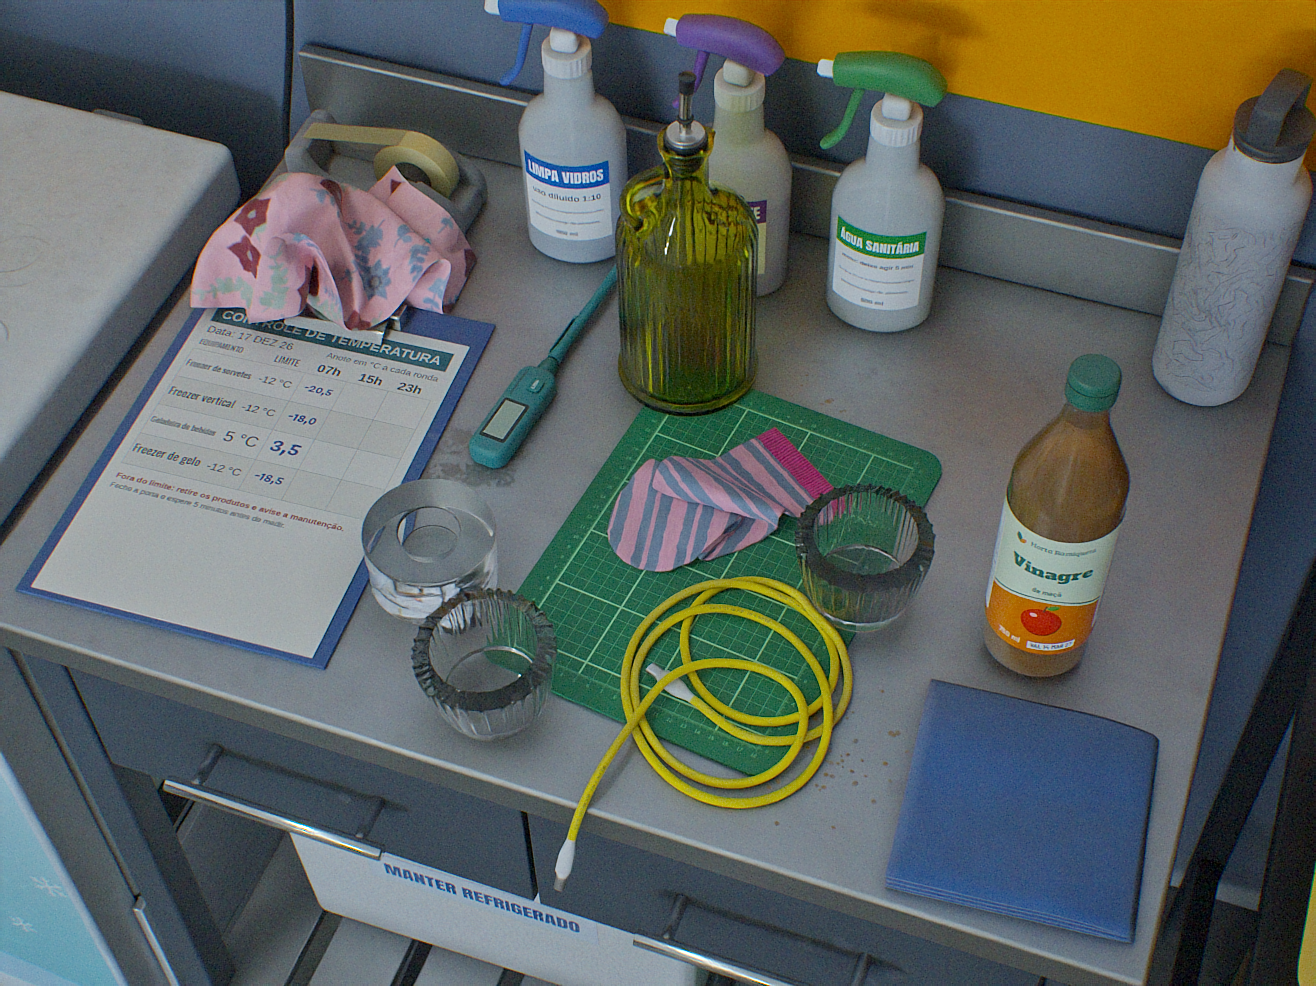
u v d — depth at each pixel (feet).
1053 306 4.839
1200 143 4.444
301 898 6.164
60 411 4.778
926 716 4.026
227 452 4.576
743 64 4.372
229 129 5.600
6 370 4.733
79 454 4.601
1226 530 4.385
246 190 5.782
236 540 4.410
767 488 4.465
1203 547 4.356
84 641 4.260
